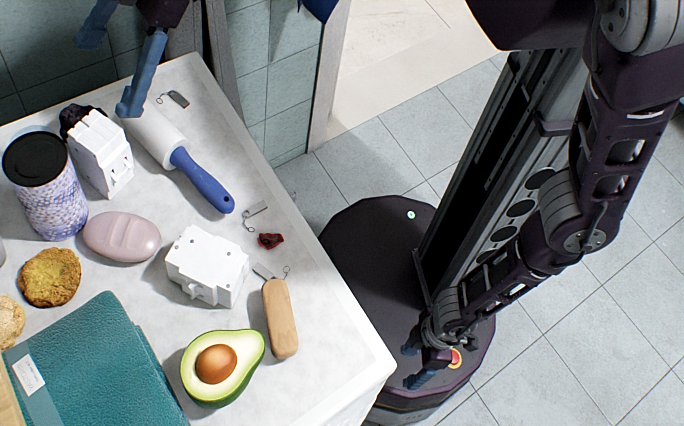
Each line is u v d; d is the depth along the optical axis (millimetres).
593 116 626
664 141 2287
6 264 761
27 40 1080
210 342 701
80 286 761
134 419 636
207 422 701
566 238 762
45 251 765
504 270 902
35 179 693
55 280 749
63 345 674
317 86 1743
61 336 683
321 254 837
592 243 769
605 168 656
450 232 1323
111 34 1183
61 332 688
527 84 969
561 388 1713
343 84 2181
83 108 848
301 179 1941
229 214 846
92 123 772
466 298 976
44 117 882
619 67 540
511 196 1089
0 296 721
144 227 783
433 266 1442
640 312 1883
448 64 2319
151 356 711
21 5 1026
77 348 672
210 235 773
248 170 889
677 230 2074
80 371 661
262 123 1724
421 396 1372
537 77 940
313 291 806
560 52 866
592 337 1812
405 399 1373
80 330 686
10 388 347
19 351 677
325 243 1533
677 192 2164
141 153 876
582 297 1878
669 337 1853
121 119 862
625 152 651
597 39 540
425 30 2398
